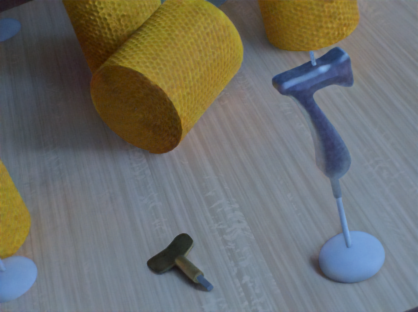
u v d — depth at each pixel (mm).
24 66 845
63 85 794
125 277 570
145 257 580
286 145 633
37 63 842
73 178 674
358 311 494
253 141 648
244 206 593
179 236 576
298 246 548
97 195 648
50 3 945
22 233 625
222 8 828
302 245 548
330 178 479
